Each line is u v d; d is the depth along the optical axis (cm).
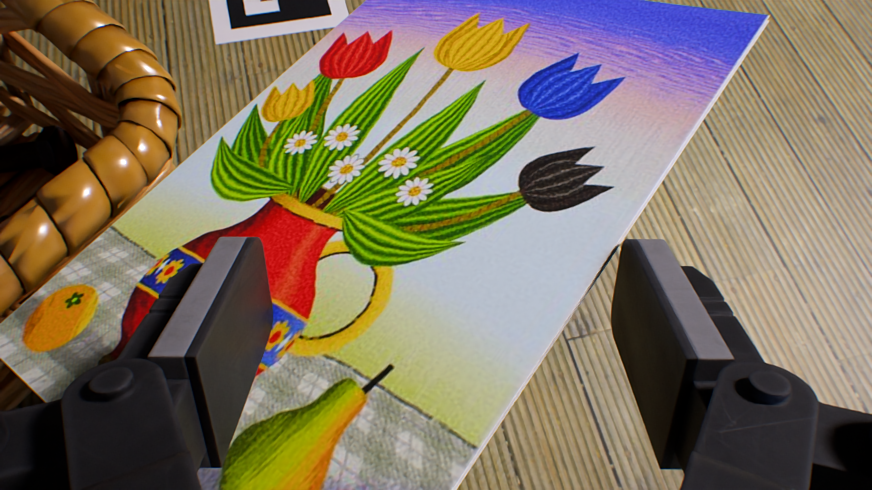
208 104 29.1
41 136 24.3
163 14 31.5
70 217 19.1
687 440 9.6
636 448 23.1
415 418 11.1
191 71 29.9
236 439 11.8
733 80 31.7
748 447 7.7
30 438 8.3
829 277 26.8
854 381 24.8
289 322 13.2
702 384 9.3
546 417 23.4
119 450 7.5
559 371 24.2
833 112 31.1
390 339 12.3
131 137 20.2
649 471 22.7
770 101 31.2
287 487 10.9
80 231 19.4
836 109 31.2
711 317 10.7
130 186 20.2
